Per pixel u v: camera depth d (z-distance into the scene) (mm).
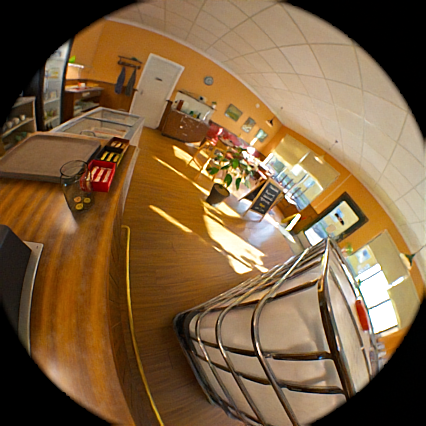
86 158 327
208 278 1351
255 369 259
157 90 2481
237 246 1945
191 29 952
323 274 237
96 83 1588
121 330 528
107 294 214
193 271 1316
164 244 1339
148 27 905
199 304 1010
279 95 2273
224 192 2147
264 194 2401
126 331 646
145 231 1306
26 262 102
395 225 1276
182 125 3223
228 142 3763
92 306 170
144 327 738
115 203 354
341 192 2650
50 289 126
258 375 244
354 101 690
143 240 1231
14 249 73
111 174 365
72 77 883
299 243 3584
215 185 2140
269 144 4971
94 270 217
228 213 2397
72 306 142
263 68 1517
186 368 638
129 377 305
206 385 515
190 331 642
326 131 2064
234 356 340
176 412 313
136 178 1713
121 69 1614
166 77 2247
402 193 766
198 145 3926
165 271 1157
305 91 1388
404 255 617
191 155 3327
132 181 1633
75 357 82
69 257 192
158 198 1711
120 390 83
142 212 1430
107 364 110
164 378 513
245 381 277
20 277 77
